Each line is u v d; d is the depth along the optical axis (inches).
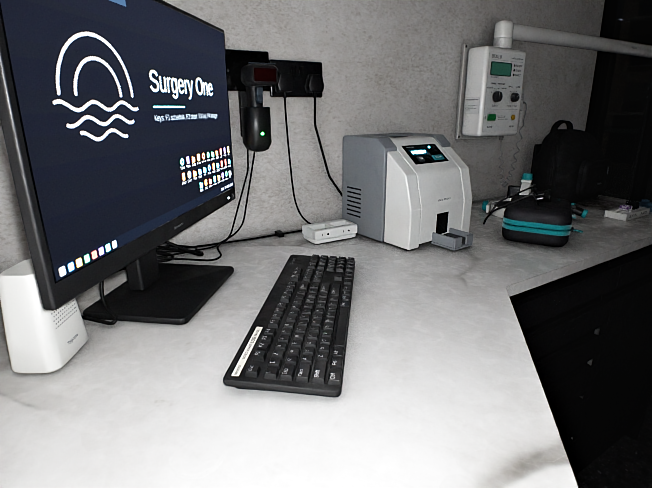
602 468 59.29
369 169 40.24
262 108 36.17
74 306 22.26
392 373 20.79
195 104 30.10
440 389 19.55
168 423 17.39
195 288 29.57
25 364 20.19
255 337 22.56
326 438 16.63
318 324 23.83
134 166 22.86
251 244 40.79
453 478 14.71
